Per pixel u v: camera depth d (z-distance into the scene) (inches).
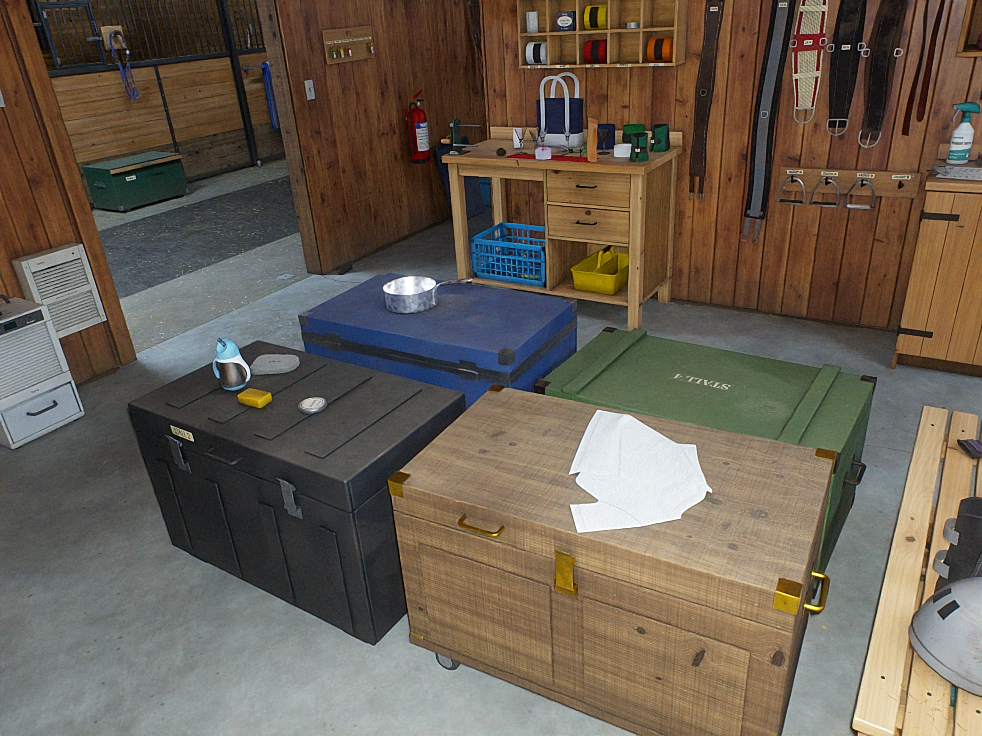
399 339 104.47
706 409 88.26
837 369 94.07
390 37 211.19
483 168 162.44
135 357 161.94
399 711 77.90
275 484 81.54
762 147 147.27
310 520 80.44
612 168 145.21
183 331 175.59
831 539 88.29
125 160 292.72
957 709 54.18
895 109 135.52
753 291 162.81
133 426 136.12
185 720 78.74
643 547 59.93
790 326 156.43
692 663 61.44
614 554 60.85
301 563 85.26
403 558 74.56
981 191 118.11
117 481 120.23
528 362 101.12
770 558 57.92
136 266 224.04
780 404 88.21
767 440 72.58
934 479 78.12
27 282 138.09
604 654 66.03
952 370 134.22
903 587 64.89
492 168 161.25
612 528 62.14
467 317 107.96
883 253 146.21
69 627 91.97
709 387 92.94
